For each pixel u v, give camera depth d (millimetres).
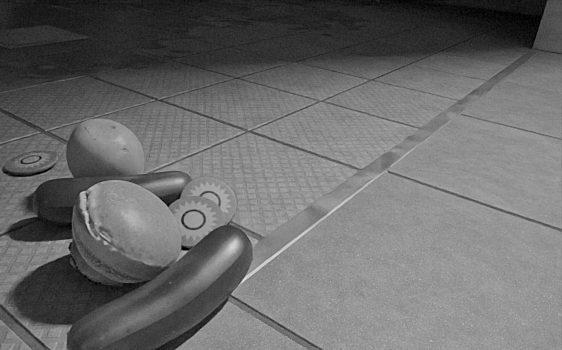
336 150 632
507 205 523
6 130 628
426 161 617
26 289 360
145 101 764
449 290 388
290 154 612
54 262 391
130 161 453
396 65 1090
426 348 331
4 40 1087
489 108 837
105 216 325
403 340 336
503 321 360
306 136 670
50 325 330
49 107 714
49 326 329
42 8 1509
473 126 748
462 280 401
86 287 366
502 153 656
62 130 638
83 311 343
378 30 1505
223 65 999
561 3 1283
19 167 523
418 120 759
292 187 532
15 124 648
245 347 322
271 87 879
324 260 415
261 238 442
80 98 759
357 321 351
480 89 941
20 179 512
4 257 393
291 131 684
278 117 735
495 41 1450
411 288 388
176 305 303
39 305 346
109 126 452
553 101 900
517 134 727
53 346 314
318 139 662
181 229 422
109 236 322
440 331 346
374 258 421
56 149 584
